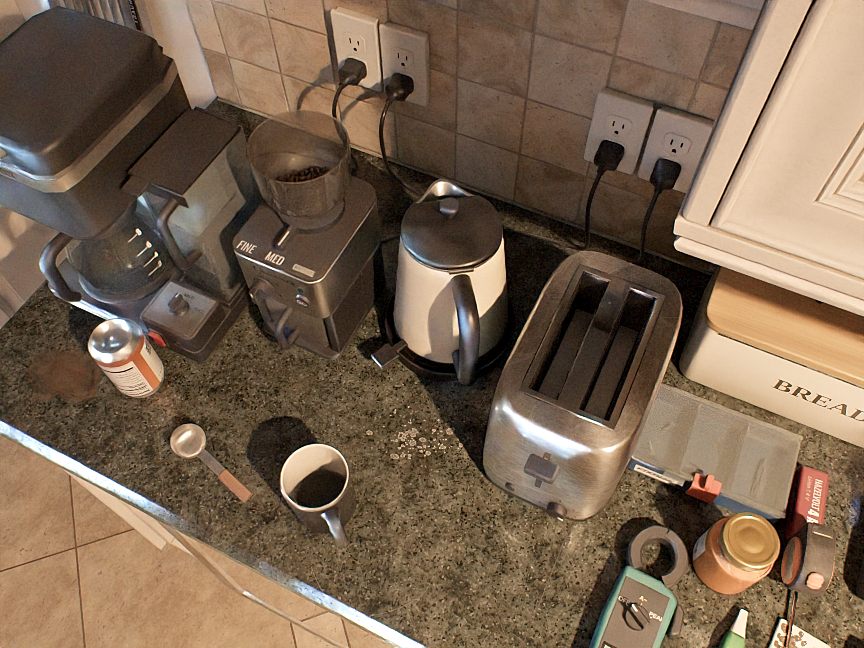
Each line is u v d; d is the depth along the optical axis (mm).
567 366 869
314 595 856
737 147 488
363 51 1025
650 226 1065
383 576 861
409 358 992
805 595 843
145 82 835
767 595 844
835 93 432
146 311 976
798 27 409
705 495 875
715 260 585
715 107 865
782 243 534
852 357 846
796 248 532
